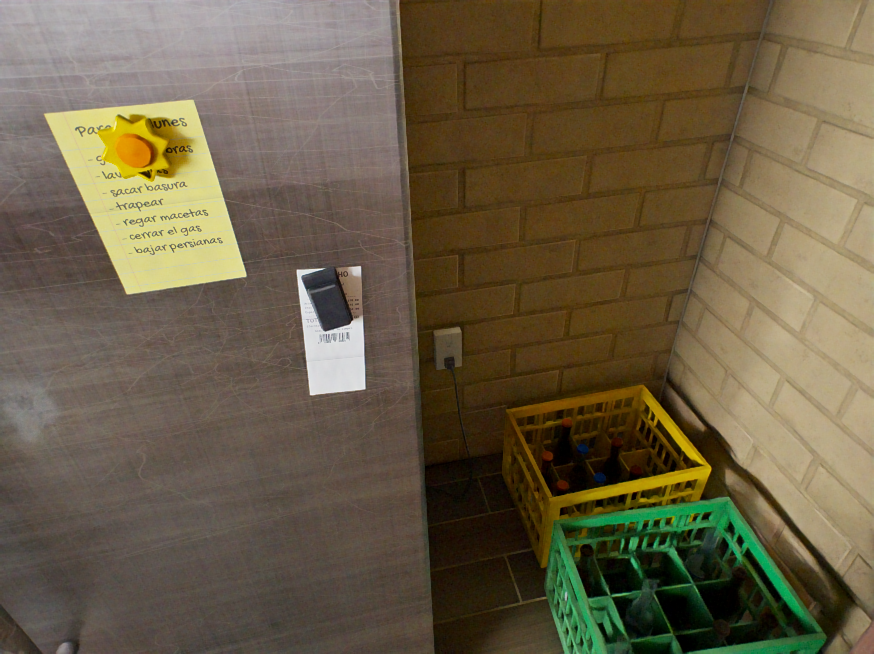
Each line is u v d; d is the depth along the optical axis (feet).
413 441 2.226
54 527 2.078
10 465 1.885
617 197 4.515
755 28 3.987
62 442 1.877
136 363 1.769
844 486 3.895
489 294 4.779
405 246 1.738
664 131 4.274
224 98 1.405
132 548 2.225
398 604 2.858
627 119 4.163
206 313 1.723
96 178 1.446
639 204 4.604
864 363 3.596
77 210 1.481
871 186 3.386
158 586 2.385
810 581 4.315
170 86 1.367
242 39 1.344
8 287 1.556
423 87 3.733
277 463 2.137
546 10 3.629
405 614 2.924
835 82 3.527
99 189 1.462
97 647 2.523
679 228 4.810
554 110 4.015
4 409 1.762
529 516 5.304
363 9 1.361
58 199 1.457
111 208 1.494
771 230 4.176
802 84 3.756
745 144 4.320
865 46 3.314
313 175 1.556
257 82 1.400
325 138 1.508
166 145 1.401
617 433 6.154
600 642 3.549
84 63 1.307
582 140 4.177
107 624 2.450
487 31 3.626
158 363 1.786
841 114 3.516
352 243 1.694
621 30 3.798
